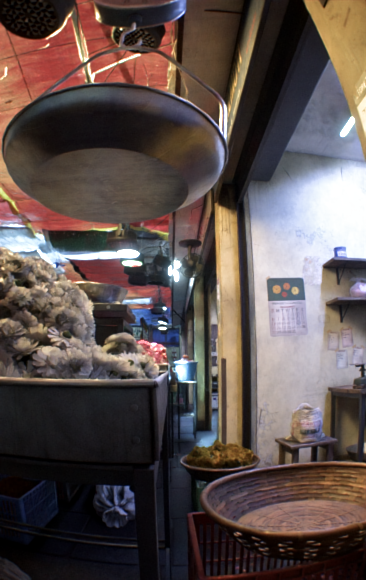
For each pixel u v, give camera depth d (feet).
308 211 9.157
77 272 20.413
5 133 1.113
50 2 2.384
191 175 1.291
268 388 8.160
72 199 1.406
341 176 9.484
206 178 1.377
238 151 7.664
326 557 1.640
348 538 1.524
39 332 1.334
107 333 4.754
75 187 1.307
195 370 16.018
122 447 0.988
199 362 17.707
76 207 1.485
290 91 5.647
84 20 4.458
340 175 9.489
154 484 0.979
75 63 5.544
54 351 1.215
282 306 8.578
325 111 7.564
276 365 8.281
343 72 1.932
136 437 0.994
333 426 7.820
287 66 4.467
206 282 17.801
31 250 16.315
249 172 7.392
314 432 6.712
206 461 6.417
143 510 0.954
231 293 8.579
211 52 5.256
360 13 1.478
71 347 1.303
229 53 5.349
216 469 6.125
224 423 7.933
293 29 3.933
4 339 1.223
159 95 1.008
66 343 1.289
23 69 5.383
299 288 8.695
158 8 1.600
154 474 0.990
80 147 1.056
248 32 4.119
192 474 6.478
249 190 9.177
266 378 8.207
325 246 8.976
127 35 4.024
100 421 1.000
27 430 0.977
